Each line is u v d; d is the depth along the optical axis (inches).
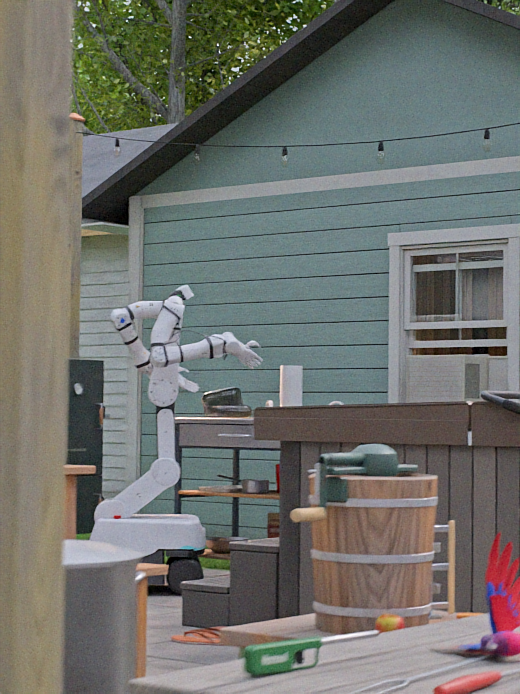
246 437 323.31
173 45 1096.54
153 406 440.21
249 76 407.91
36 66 87.70
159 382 317.50
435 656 95.31
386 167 394.11
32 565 86.76
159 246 441.26
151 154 428.50
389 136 393.92
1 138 88.37
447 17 384.61
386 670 89.92
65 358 88.84
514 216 370.69
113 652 103.22
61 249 88.78
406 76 391.45
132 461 443.51
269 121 418.28
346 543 131.40
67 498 208.21
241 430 324.22
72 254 388.43
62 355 88.68
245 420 323.36
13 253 87.24
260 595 257.38
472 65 379.60
